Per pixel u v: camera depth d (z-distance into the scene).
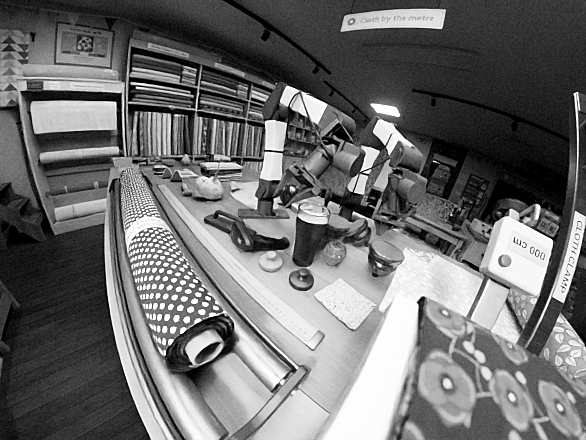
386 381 0.054
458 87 1.529
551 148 1.444
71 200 1.280
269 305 0.314
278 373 0.171
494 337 0.065
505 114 1.465
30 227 0.789
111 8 0.673
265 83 2.477
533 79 0.752
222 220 0.530
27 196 0.833
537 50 0.508
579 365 0.116
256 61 2.333
